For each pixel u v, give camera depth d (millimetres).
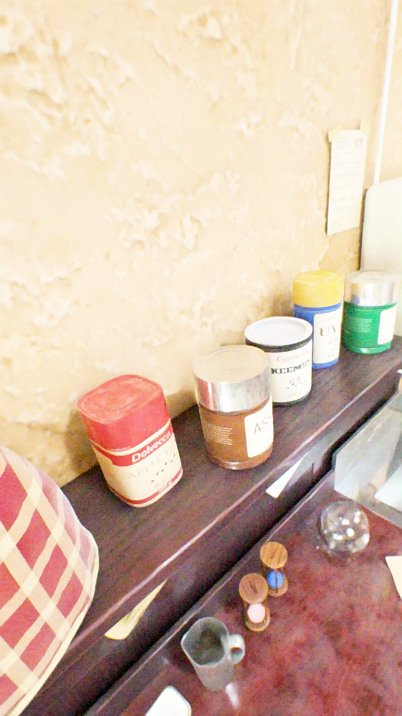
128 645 583
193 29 343
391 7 526
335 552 773
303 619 668
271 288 547
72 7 276
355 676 585
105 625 277
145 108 337
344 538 798
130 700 587
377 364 537
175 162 375
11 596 214
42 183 300
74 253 336
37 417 363
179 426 471
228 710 569
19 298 317
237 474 384
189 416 487
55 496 275
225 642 617
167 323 436
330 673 593
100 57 299
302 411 463
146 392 342
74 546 274
